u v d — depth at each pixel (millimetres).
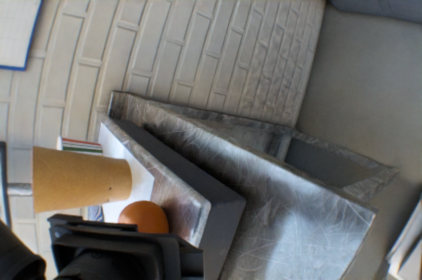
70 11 458
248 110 970
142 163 322
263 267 284
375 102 930
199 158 384
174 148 436
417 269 547
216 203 262
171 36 659
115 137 403
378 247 864
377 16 889
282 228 270
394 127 862
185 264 188
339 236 219
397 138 850
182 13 652
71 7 456
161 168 290
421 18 671
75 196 281
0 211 387
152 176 300
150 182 304
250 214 306
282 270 264
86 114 581
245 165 317
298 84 1143
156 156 355
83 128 587
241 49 841
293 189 264
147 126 515
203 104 818
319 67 1142
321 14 1099
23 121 472
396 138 854
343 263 211
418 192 760
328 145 919
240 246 314
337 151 889
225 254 307
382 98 904
